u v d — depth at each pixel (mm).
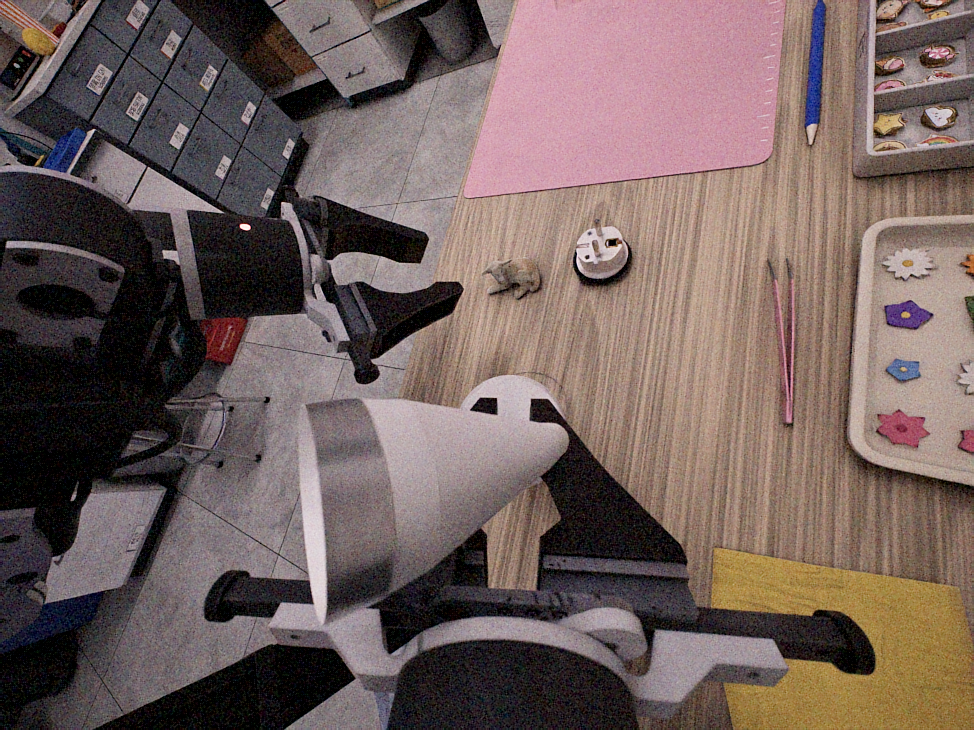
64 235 135
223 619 102
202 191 1730
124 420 175
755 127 286
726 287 261
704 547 222
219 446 1697
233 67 1787
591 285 307
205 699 268
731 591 209
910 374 202
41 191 142
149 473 1665
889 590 184
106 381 182
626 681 77
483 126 428
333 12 1610
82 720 1524
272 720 284
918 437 195
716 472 230
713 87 312
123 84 1452
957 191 222
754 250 260
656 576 97
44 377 166
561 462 133
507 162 393
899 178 236
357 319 194
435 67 1881
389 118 1926
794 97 281
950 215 220
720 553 216
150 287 163
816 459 212
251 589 103
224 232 171
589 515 112
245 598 101
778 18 306
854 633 88
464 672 68
